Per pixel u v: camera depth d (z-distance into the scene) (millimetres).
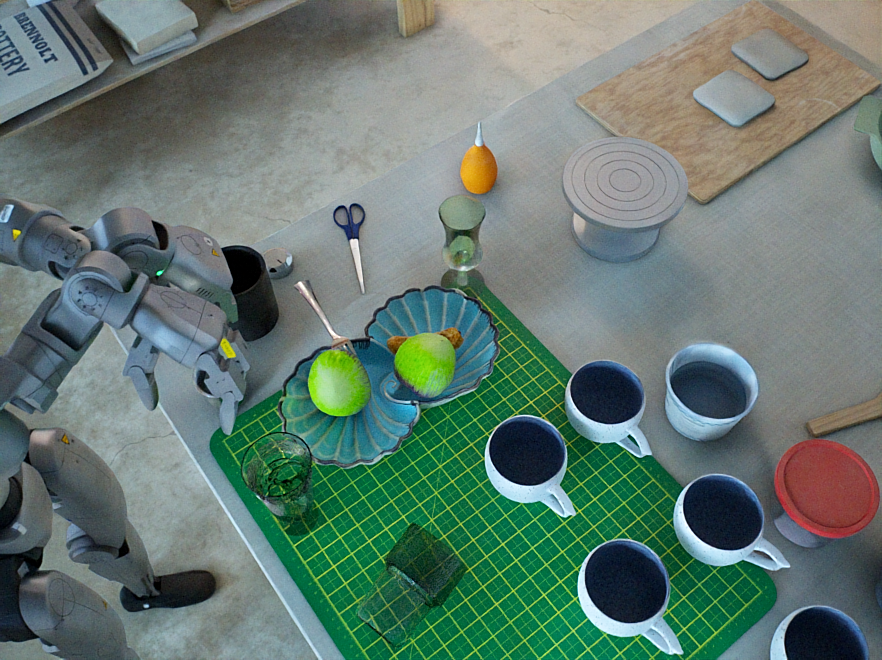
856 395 1154
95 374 2206
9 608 1156
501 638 977
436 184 1389
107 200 2554
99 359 2232
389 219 1348
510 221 1341
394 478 1092
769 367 1181
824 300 1244
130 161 2646
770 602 995
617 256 1282
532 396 1157
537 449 1093
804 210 1344
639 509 1063
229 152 2661
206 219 2504
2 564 1175
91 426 2119
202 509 1990
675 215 1212
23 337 804
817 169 1394
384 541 1045
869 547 1032
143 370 866
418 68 2875
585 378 1127
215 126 2729
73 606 1217
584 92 1510
